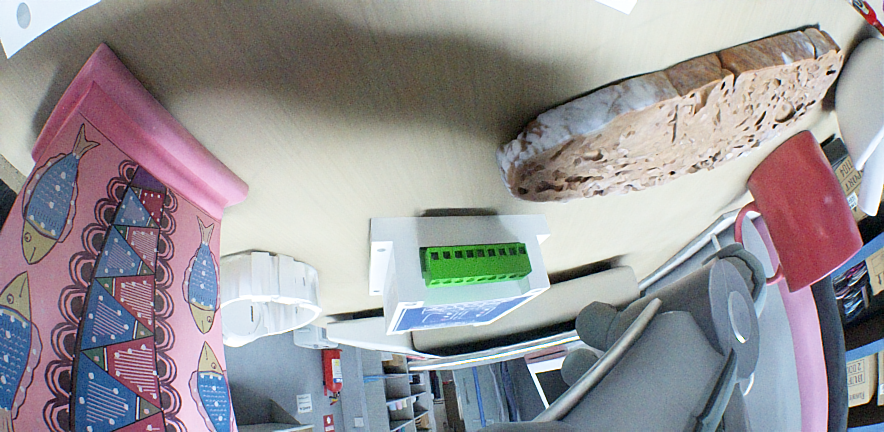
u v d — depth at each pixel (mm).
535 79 88
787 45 58
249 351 1721
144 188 64
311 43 67
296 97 81
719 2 58
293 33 63
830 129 118
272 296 152
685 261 352
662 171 121
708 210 215
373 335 286
